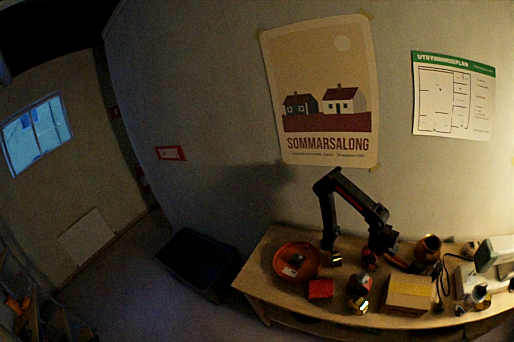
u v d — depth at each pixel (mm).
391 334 545
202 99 888
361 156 634
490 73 168
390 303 393
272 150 835
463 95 296
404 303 364
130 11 794
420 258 487
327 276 667
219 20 622
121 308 1217
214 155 1047
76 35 1292
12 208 751
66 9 725
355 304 452
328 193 668
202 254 1900
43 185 1271
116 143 2337
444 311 268
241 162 967
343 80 538
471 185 378
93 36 1561
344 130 624
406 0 264
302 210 920
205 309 1274
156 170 1567
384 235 486
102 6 1196
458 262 392
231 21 604
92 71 1753
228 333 1050
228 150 972
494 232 300
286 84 649
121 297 1350
